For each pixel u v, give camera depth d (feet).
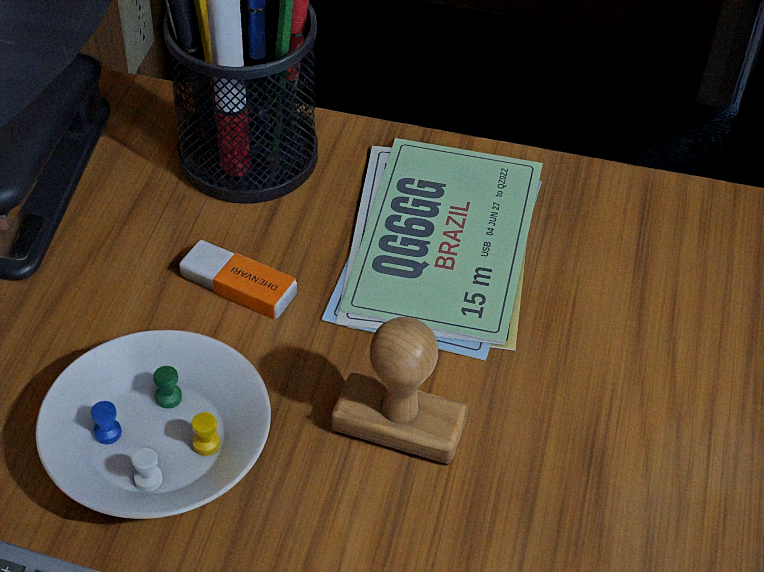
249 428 2.049
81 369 2.102
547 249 2.408
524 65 6.558
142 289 2.315
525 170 2.531
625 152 6.196
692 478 2.084
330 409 2.153
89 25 0.935
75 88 2.425
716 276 2.376
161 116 2.621
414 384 1.968
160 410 2.110
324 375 2.199
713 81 6.327
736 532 2.021
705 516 2.038
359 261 2.359
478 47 6.544
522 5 6.322
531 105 6.402
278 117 2.387
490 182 2.506
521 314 2.302
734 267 2.392
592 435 2.134
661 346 2.263
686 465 2.100
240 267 2.304
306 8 2.319
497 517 2.025
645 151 6.204
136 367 2.138
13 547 1.905
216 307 2.292
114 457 2.047
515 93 6.459
